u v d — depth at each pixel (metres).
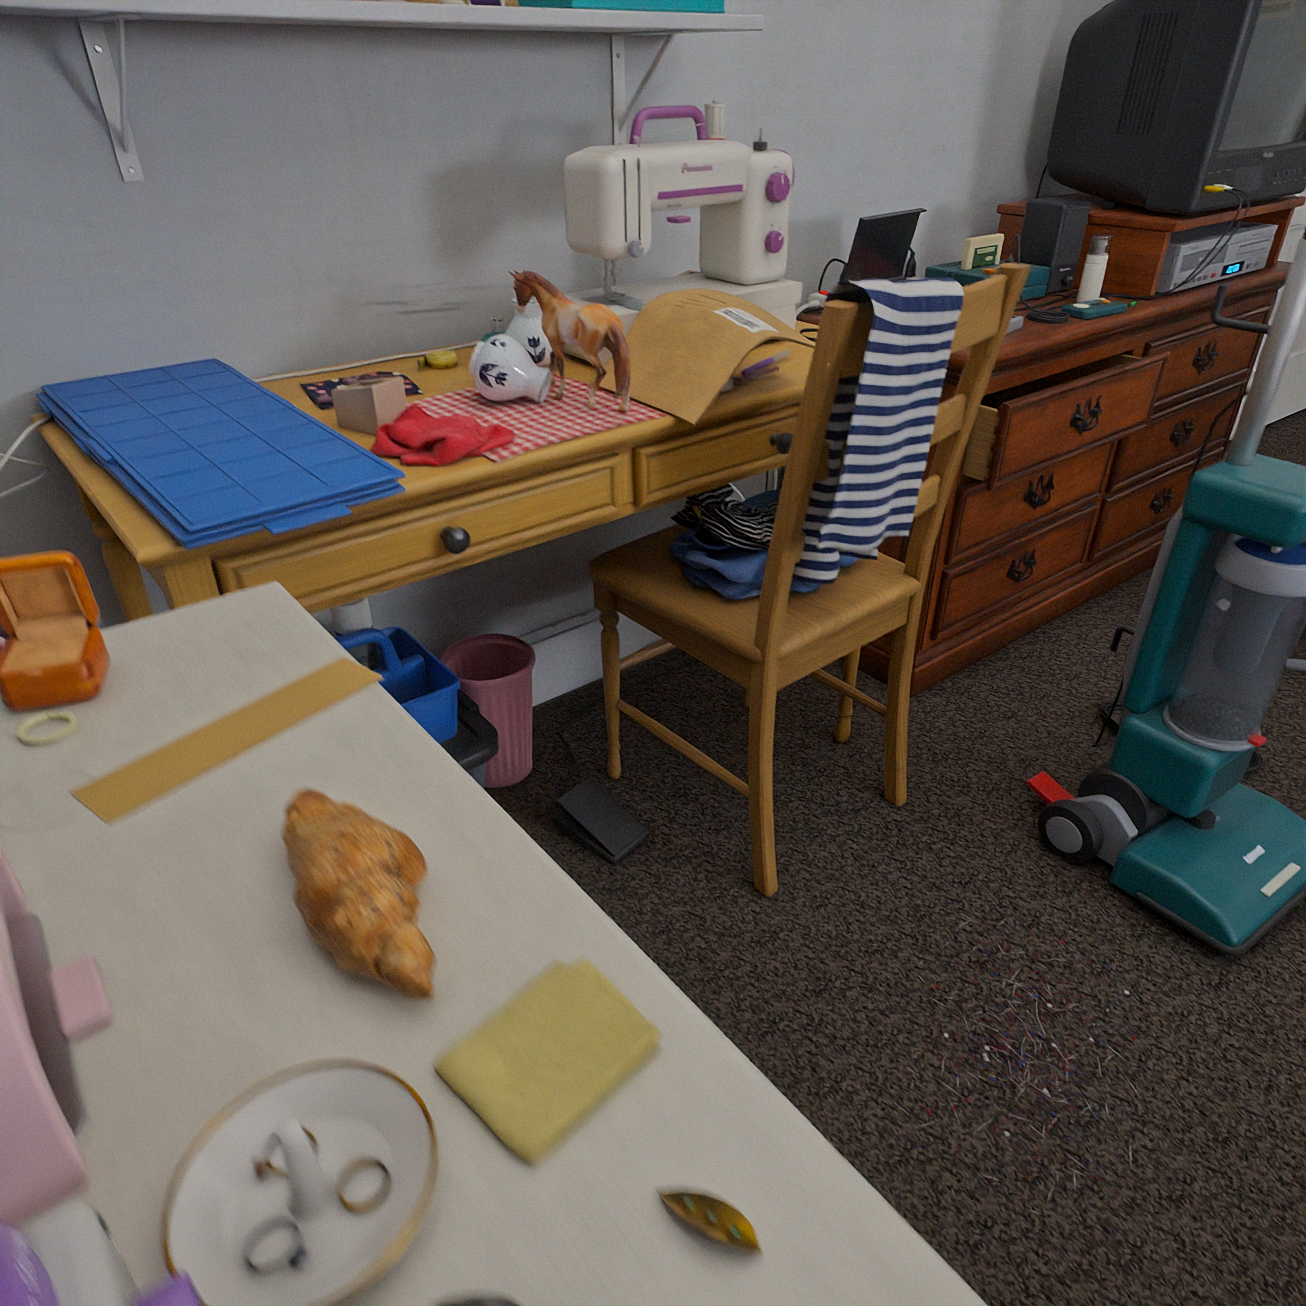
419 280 1.488
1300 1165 1.168
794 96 1.789
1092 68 2.016
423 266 1.483
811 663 1.419
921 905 1.519
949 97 2.041
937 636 1.983
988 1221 1.109
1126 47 1.920
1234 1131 1.203
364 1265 0.347
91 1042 0.440
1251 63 1.810
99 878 0.528
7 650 0.671
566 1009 0.443
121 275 1.244
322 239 1.376
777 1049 1.298
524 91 1.470
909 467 1.200
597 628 2.015
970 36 2.007
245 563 0.960
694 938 1.462
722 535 1.426
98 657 0.682
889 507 1.205
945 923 1.488
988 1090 1.248
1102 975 1.404
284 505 0.925
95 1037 0.442
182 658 0.722
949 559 1.890
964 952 1.439
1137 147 1.940
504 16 1.205
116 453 1.033
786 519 1.202
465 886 0.521
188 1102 0.414
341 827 0.491
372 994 0.461
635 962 0.476
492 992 0.461
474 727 1.492
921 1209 1.120
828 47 1.792
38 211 1.166
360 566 1.044
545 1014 0.441
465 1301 0.330
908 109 1.982
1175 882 1.444
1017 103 2.183
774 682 1.360
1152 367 1.956
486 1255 0.361
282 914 0.504
